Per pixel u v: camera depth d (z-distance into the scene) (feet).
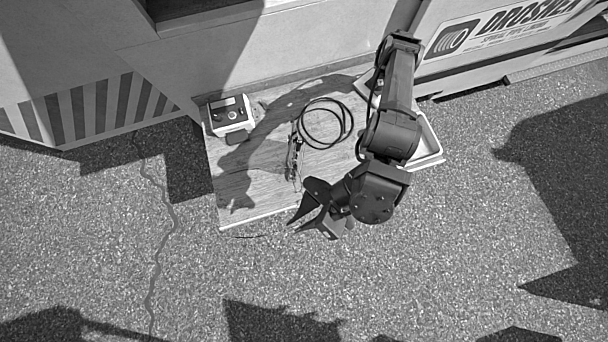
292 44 2.328
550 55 4.584
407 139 0.927
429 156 2.461
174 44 1.943
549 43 3.651
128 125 3.690
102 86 2.853
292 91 2.820
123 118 3.501
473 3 2.319
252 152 2.606
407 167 2.548
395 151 0.967
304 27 2.174
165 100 3.439
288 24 2.090
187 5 1.882
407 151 0.948
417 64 1.472
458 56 3.230
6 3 1.843
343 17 2.199
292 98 2.794
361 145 1.052
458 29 2.645
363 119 2.711
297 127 2.673
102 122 3.433
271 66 2.537
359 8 2.155
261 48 2.259
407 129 0.928
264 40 2.179
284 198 2.462
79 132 3.470
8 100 2.619
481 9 2.440
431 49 2.865
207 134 2.670
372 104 2.732
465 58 3.345
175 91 2.463
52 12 1.996
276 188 2.492
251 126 2.596
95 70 2.627
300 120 2.712
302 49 2.434
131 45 1.841
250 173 2.539
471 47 3.102
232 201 2.456
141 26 1.734
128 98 3.168
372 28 2.447
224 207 2.439
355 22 2.301
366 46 2.691
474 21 2.593
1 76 2.351
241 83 2.655
